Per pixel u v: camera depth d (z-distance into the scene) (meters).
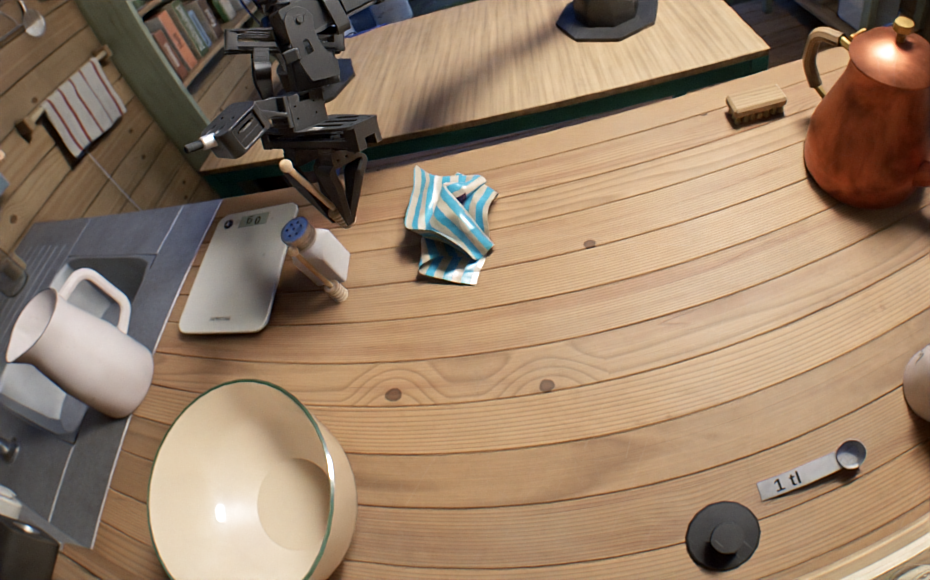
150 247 0.578
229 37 0.430
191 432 0.245
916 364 0.210
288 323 0.429
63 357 0.262
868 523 0.142
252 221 0.571
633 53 0.749
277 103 0.358
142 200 1.142
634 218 0.463
